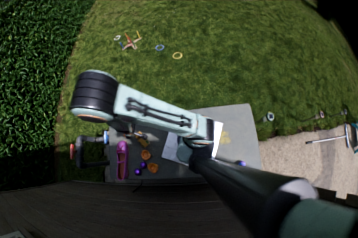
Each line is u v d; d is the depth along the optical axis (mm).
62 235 386
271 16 1154
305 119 938
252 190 60
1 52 782
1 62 816
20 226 306
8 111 1091
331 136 724
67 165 1771
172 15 1698
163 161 643
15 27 807
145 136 512
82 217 590
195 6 1600
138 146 695
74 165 1724
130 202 859
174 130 233
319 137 824
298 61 998
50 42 1681
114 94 143
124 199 924
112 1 2481
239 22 1341
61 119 1991
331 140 719
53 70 1934
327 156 731
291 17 985
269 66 1162
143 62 1641
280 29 1120
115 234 454
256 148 522
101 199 923
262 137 1078
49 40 1645
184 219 563
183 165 612
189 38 1529
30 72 1433
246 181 73
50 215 543
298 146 939
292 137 981
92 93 121
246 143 541
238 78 1232
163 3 1847
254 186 61
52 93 1939
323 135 796
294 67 1031
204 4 1585
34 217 468
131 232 474
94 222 551
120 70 1749
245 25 1298
